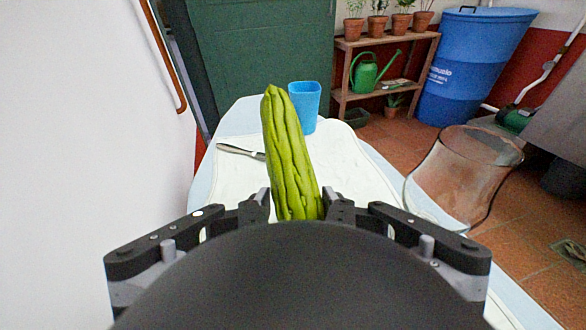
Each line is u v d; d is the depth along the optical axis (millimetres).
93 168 184
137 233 225
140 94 317
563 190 1348
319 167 385
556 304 951
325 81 1789
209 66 1454
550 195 1410
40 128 144
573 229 1220
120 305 72
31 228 123
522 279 1034
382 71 1893
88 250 158
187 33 1340
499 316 207
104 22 263
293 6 1392
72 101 179
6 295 104
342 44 1612
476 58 1635
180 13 1272
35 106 144
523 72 1767
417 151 1823
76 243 150
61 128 161
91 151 186
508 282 231
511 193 1435
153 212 269
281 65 1594
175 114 476
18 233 116
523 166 1597
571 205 1345
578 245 1123
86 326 142
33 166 133
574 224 1243
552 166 1392
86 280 150
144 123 306
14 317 105
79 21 214
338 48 1802
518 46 1759
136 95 303
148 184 274
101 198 185
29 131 136
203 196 344
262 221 87
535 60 1683
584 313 922
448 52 1730
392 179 356
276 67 1592
